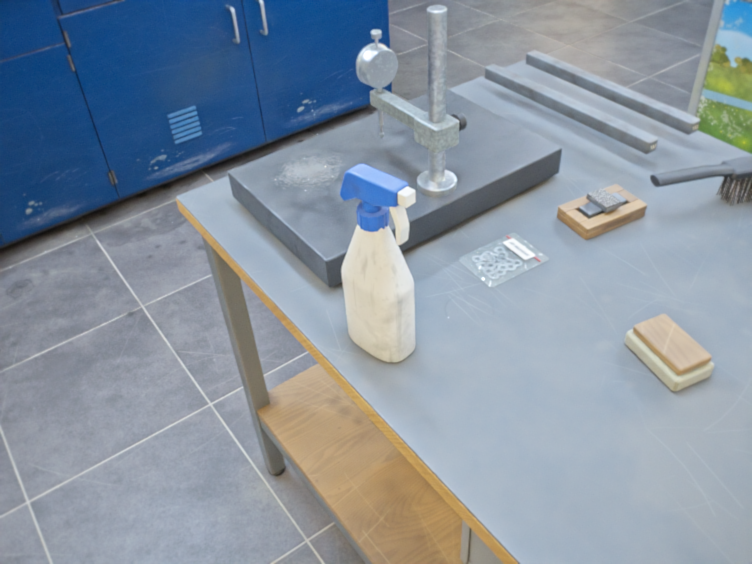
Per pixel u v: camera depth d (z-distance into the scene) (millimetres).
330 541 1552
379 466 1393
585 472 738
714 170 1037
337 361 879
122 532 1593
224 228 1109
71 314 2174
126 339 2076
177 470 1715
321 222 1001
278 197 1056
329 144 1169
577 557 667
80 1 2120
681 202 1098
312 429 1471
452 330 910
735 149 1210
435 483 757
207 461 1732
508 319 920
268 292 986
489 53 3503
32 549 1569
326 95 2850
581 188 1142
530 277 981
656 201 1104
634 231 1048
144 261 2359
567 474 738
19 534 1599
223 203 1163
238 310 1331
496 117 1210
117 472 1719
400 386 843
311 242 967
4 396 1927
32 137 2235
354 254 805
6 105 2136
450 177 1049
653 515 696
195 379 1941
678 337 833
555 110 1280
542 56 1411
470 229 1073
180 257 2365
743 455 742
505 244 1029
